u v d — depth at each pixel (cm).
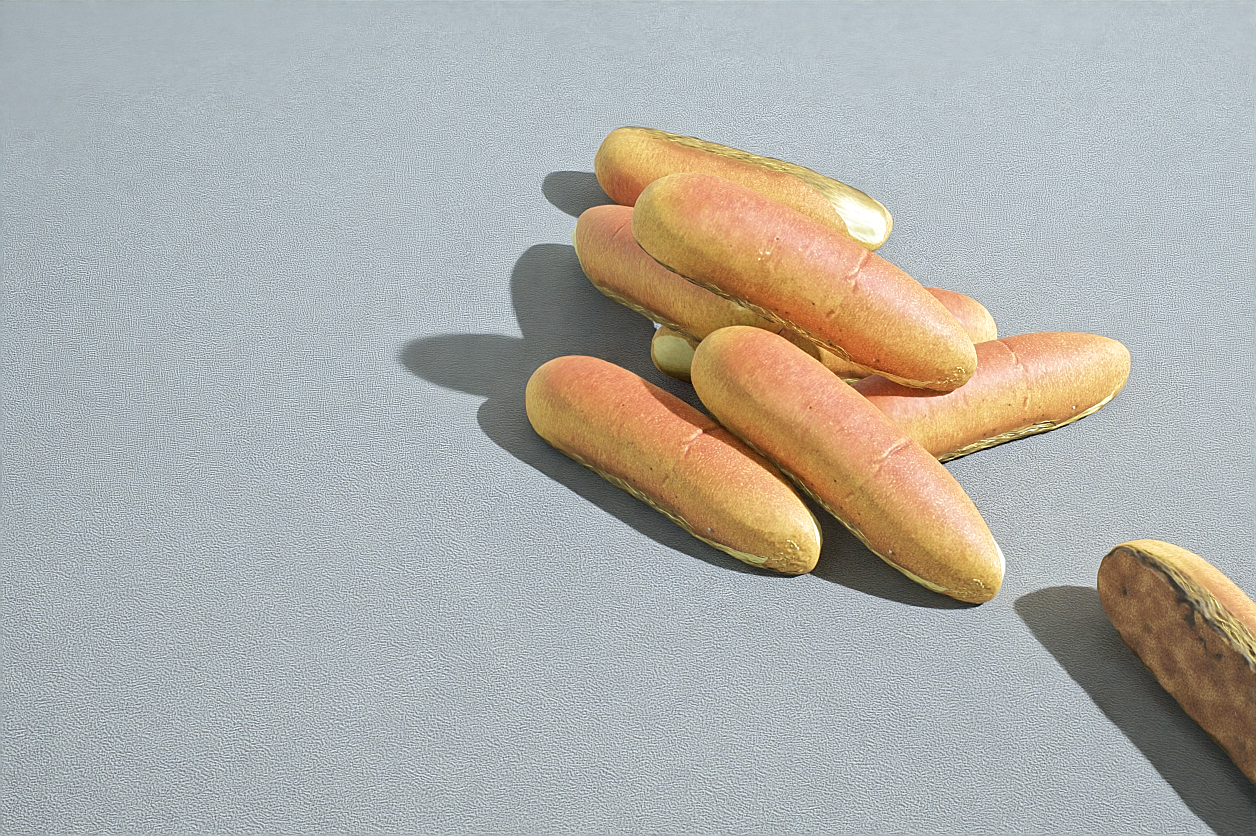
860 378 90.3
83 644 78.5
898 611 79.7
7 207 104.3
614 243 92.0
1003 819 71.2
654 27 120.1
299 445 88.4
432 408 90.5
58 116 111.9
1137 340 94.3
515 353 93.8
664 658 77.7
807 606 80.0
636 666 77.4
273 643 78.5
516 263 99.9
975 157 107.8
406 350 94.0
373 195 105.1
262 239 101.7
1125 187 105.2
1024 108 112.0
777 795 72.1
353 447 88.3
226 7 122.5
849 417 79.5
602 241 93.1
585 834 70.8
